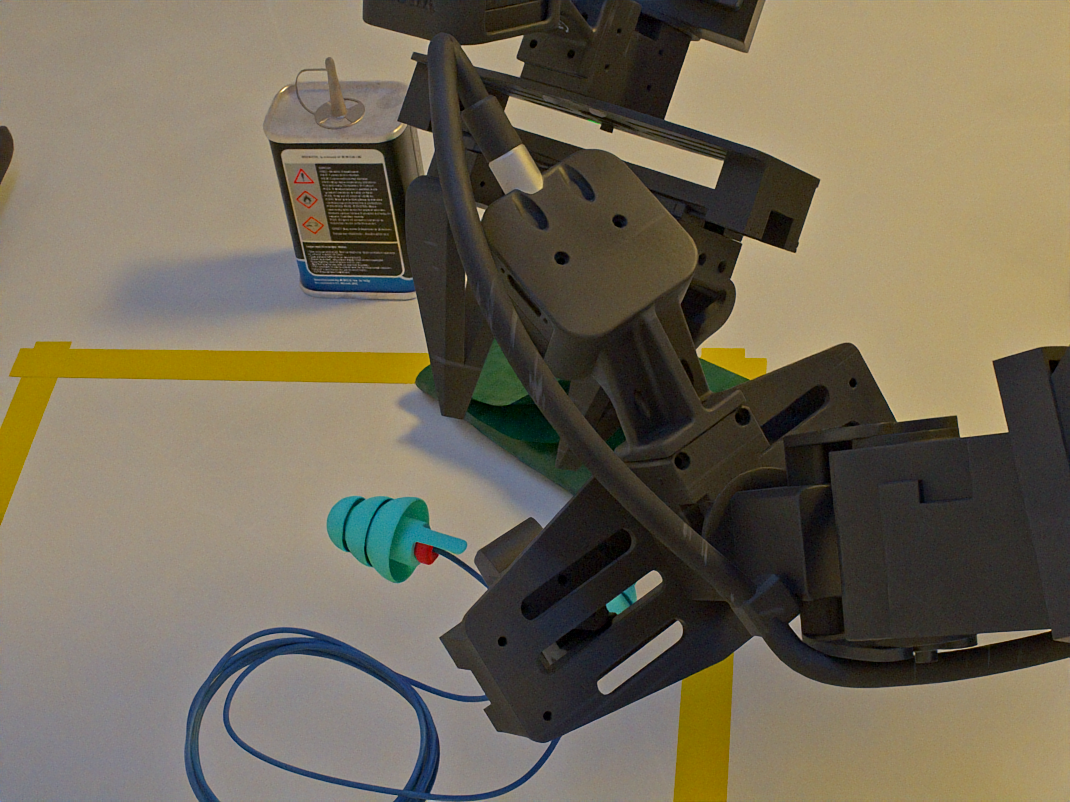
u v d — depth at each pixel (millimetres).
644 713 768
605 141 1050
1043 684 754
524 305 483
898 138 1027
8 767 776
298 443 902
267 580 841
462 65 479
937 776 728
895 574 408
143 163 1082
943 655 435
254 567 847
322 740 773
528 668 494
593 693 501
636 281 476
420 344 944
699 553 447
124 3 1219
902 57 1083
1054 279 932
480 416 873
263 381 936
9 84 1164
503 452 884
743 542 479
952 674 432
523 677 493
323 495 875
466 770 756
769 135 1040
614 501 509
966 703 752
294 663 805
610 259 478
